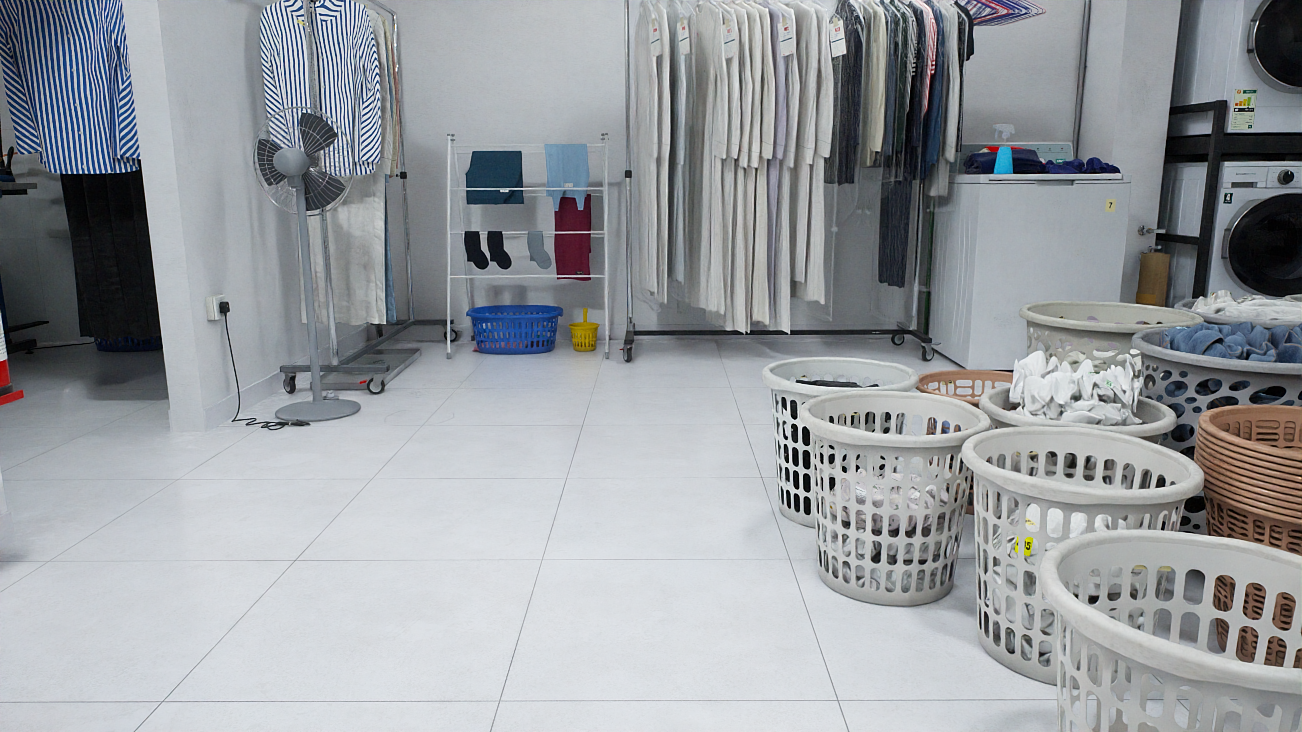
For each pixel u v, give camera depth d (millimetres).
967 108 4981
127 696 1660
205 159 3390
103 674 1733
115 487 2778
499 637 1865
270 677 1720
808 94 4329
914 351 4843
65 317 5228
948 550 2285
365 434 3336
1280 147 4330
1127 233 4702
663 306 5212
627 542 2344
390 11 4731
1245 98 4292
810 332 4761
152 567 2208
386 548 2314
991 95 4966
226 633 1887
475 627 1907
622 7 4879
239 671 1742
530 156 5041
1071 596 1154
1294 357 2031
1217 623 1808
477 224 5119
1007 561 1685
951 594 2046
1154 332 2355
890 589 1998
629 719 1582
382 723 1574
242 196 3691
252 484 2800
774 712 1601
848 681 1698
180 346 3312
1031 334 2704
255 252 3808
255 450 3147
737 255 4529
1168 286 4827
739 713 1598
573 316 5225
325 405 3621
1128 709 1098
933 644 1829
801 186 4466
